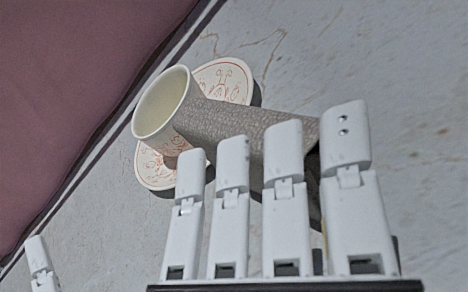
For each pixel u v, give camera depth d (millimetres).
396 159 188
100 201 475
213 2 363
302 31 259
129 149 441
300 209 105
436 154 173
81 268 476
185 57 383
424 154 177
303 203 106
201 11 377
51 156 571
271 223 108
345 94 220
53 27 401
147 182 357
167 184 328
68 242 534
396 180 185
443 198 167
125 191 424
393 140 191
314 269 210
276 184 118
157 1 388
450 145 169
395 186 185
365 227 90
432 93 181
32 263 163
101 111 511
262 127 165
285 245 101
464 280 154
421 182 176
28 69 447
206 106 204
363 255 88
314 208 188
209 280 101
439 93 178
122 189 432
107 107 504
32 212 690
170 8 394
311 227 218
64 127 533
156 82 311
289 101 254
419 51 190
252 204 260
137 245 375
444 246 162
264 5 299
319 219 205
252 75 267
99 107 504
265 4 298
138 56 451
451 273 158
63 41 415
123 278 383
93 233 470
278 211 109
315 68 242
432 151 175
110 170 472
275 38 280
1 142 526
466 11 177
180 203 145
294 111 249
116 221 425
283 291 82
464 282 154
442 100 176
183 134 232
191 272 118
